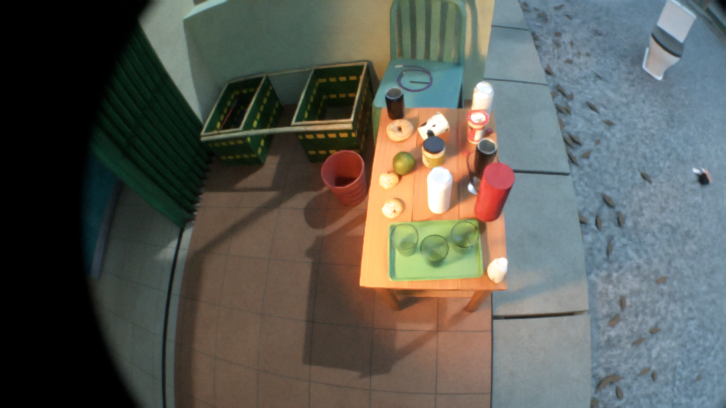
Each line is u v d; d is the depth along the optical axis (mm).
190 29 1261
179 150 1439
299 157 1833
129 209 1690
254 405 1229
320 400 1274
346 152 1562
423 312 1470
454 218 989
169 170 1399
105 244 1546
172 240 1594
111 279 1435
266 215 1672
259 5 1258
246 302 1461
